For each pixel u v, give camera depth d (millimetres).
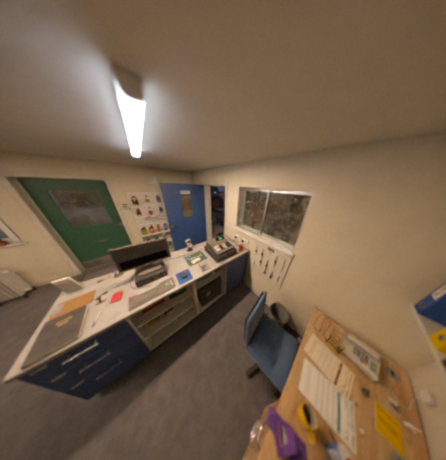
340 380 732
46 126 689
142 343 1088
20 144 1094
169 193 2263
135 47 261
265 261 1648
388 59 250
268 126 584
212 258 1607
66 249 2080
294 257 1286
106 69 317
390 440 542
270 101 411
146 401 980
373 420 598
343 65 273
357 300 924
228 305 1832
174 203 2396
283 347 1059
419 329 700
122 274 1247
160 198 2742
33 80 357
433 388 624
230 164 1712
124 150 1196
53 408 916
